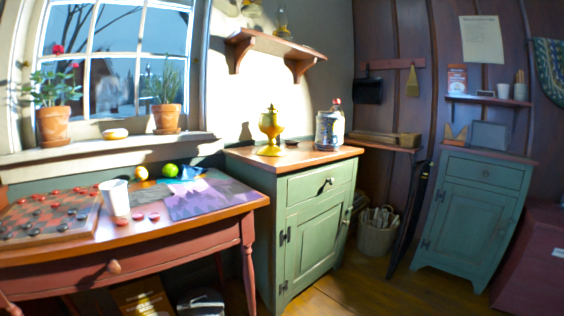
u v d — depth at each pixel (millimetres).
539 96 532
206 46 749
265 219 695
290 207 682
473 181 734
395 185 1447
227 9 748
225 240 517
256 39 759
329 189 837
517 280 428
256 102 989
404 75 1267
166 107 663
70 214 293
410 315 688
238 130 948
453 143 827
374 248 1189
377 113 1496
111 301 566
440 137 1135
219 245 506
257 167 689
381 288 916
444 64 1017
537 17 379
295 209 703
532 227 413
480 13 705
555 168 482
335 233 977
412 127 1290
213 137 792
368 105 1546
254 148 896
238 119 937
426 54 1100
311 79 1237
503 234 573
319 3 1166
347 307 818
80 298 460
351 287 957
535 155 604
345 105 1569
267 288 773
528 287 365
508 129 747
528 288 364
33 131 377
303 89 1202
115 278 310
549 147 515
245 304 846
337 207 934
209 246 483
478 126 905
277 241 668
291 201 679
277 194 627
